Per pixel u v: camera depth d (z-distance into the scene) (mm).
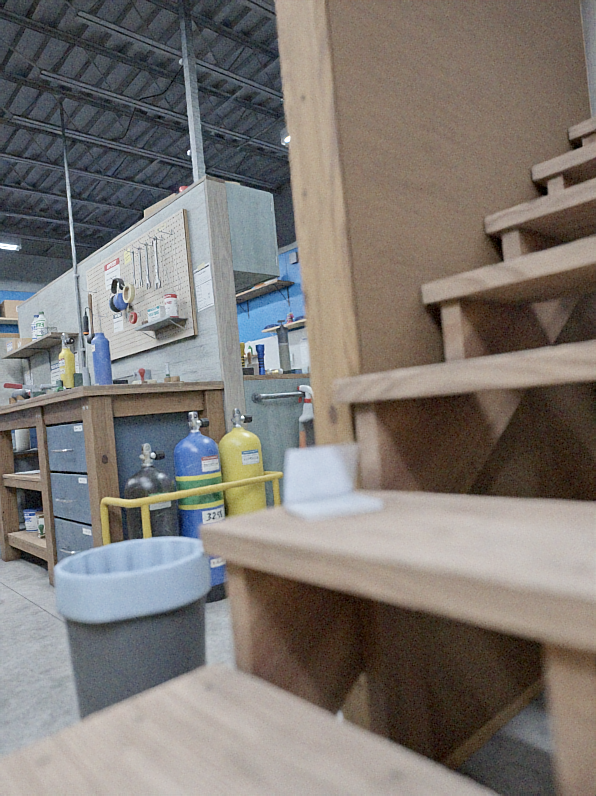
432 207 1140
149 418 2404
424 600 459
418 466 929
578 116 1711
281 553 595
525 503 666
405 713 801
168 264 2805
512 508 644
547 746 1105
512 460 1282
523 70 1474
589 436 1586
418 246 1097
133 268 2991
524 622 396
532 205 1188
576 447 1522
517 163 1411
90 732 580
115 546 1222
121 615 963
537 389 1392
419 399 944
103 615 956
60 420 2426
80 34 3574
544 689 1311
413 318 1068
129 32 3149
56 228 6981
